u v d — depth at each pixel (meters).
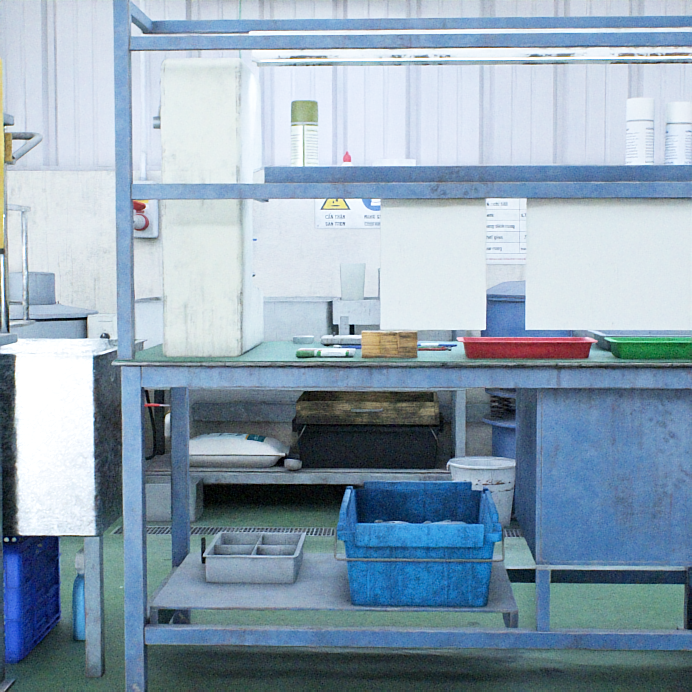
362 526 3.153
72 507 3.355
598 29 3.339
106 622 3.889
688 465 3.131
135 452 3.136
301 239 6.125
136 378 3.124
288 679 3.362
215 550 3.569
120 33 3.079
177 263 3.213
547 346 3.152
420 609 3.179
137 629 3.163
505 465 5.350
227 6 6.235
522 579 3.761
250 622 3.887
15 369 3.339
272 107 6.272
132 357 3.129
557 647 3.127
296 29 3.383
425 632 3.139
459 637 3.136
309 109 3.181
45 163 6.330
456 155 6.233
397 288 3.124
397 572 3.184
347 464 5.627
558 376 3.085
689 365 3.056
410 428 5.575
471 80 6.208
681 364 3.057
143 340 3.856
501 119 6.213
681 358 3.147
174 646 3.648
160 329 5.520
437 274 3.118
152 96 6.277
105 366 3.417
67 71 6.287
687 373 3.072
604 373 3.080
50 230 6.173
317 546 4.905
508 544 4.935
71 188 6.156
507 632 3.130
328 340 3.591
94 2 6.264
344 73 6.252
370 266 6.119
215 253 3.208
